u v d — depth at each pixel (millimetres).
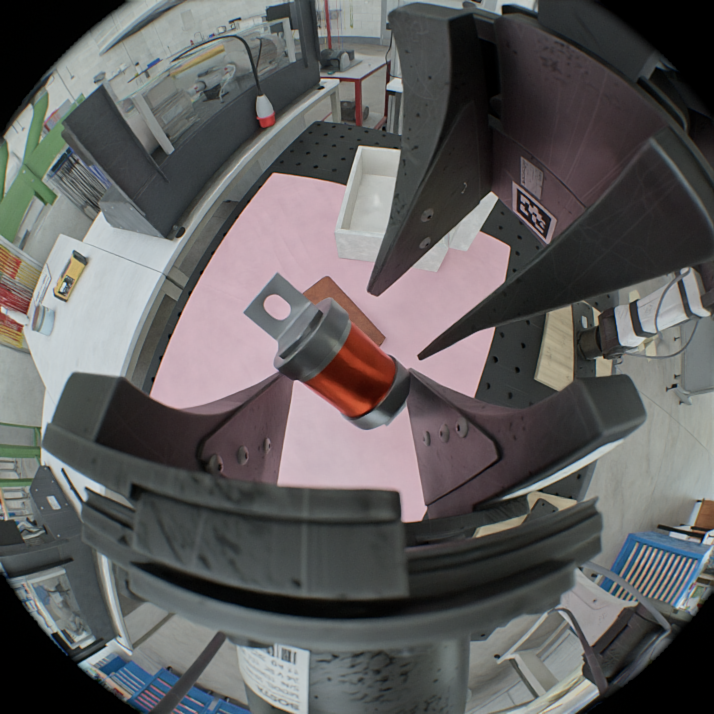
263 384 103
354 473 421
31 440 1037
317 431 435
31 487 261
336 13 1605
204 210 648
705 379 787
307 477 419
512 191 88
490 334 465
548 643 788
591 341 392
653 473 1089
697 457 1022
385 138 577
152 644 712
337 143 573
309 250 501
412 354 458
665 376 1252
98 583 334
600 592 115
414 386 126
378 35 2163
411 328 468
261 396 94
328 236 507
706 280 94
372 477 419
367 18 1765
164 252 609
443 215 98
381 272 108
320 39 2380
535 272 58
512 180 81
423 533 60
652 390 1235
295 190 535
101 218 676
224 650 858
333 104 960
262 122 644
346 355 111
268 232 512
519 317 68
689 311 136
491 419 60
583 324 446
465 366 454
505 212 525
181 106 385
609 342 323
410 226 90
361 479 419
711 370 716
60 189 549
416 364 455
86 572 296
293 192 534
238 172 699
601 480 1133
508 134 57
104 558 408
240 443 74
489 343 462
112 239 640
